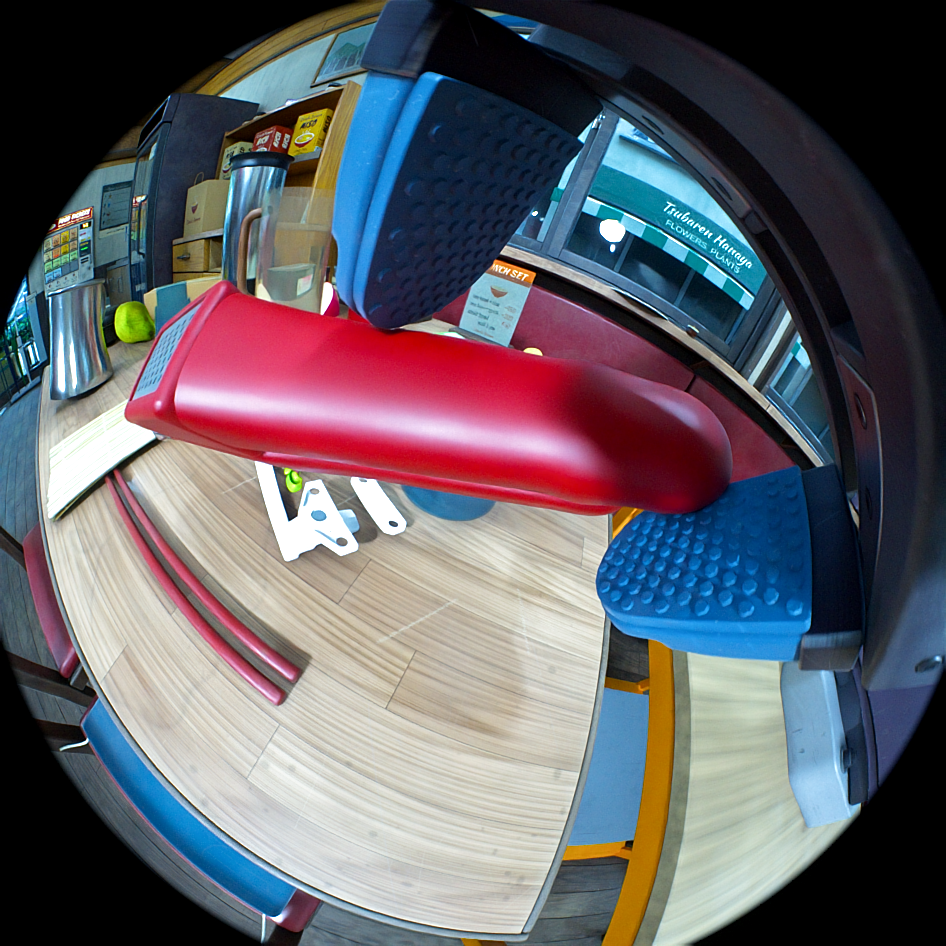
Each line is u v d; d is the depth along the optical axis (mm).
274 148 427
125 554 80
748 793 59
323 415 52
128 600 69
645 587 52
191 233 546
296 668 90
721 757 83
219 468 147
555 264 596
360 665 107
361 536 155
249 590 109
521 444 53
